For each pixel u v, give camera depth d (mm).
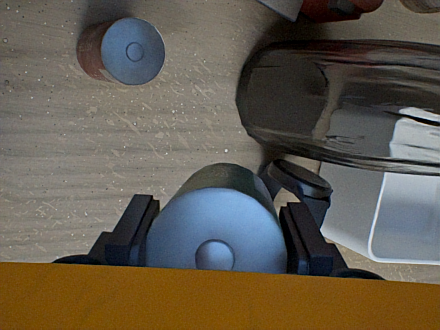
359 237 348
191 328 54
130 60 251
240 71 349
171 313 57
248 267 116
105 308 57
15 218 298
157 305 59
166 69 324
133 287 63
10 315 55
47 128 297
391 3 402
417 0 391
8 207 295
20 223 300
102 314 56
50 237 309
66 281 64
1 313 56
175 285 64
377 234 432
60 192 307
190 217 116
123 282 64
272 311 59
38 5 282
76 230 316
